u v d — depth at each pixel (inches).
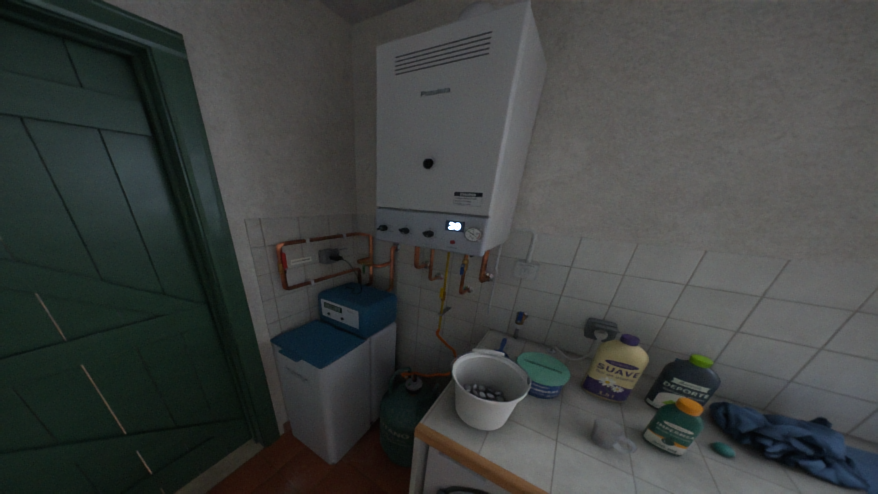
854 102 20.61
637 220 29.98
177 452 40.13
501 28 21.16
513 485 20.44
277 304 42.89
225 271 34.72
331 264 50.36
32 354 25.50
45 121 22.87
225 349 40.49
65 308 26.80
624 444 24.33
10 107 21.07
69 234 25.69
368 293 48.20
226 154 31.51
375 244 52.35
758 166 24.14
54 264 25.44
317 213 44.75
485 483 26.14
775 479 21.82
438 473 29.90
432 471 30.41
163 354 35.03
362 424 51.40
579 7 26.79
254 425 48.20
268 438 49.29
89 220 26.49
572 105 29.63
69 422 29.39
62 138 23.83
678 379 26.51
